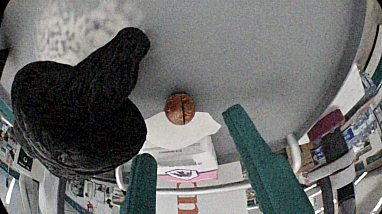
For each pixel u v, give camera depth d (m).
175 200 0.363
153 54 0.075
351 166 0.136
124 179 2.200
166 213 0.340
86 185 3.721
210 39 0.070
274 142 0.245
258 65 0.086
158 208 0.358
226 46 0.074
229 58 0.081
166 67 0.085
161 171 0.183
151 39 0.067
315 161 1.304
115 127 0.054
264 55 0.079
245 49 0.075
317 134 0.269
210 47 0.074
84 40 0.056
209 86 0.103
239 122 0.052
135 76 0.063
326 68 0.082
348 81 0.131
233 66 0.087
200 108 0.126
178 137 0.133
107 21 0.051
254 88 0.107
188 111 0.093
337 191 0.150
